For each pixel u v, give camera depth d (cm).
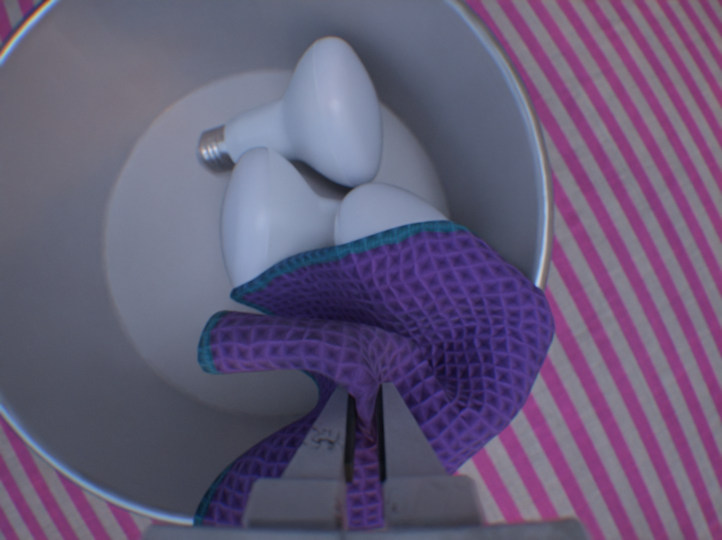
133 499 12.2
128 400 18.0
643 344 24.4
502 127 15.4
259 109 19.7
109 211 22.6
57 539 21.3
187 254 22.7
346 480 9.0
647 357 24.3
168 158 23.0
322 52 16.5
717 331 24.8
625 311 24.4
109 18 15.5
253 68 23.4
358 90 17.1
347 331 11.5
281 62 23.1
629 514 23.6
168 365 22.2
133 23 16.5
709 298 24.9
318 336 11.1
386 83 21.9
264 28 19.9
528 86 25.0
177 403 20.7
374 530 5.8
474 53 14.8
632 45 25.8
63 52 15.0
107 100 18.9
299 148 18.9
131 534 21.7
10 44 12.8
